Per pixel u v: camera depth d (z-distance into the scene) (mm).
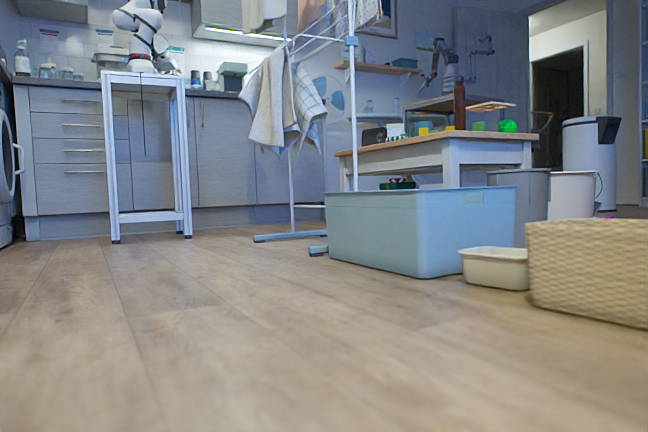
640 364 542
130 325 790
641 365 539
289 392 501
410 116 3984
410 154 1787
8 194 2094
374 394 489
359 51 4029
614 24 4021
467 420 427
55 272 1413
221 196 3021
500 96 4721
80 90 2609
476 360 574
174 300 969
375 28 4241
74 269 1461
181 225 2693
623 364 544
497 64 4691
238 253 1709
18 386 545
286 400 482
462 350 610
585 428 406
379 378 530
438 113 3986
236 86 3410
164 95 2628
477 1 4869
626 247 666
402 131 2027
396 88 4394
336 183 4108
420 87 4535
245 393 503
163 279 1223
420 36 4503
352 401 475
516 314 770
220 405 477
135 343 691
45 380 561
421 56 4518
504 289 952
